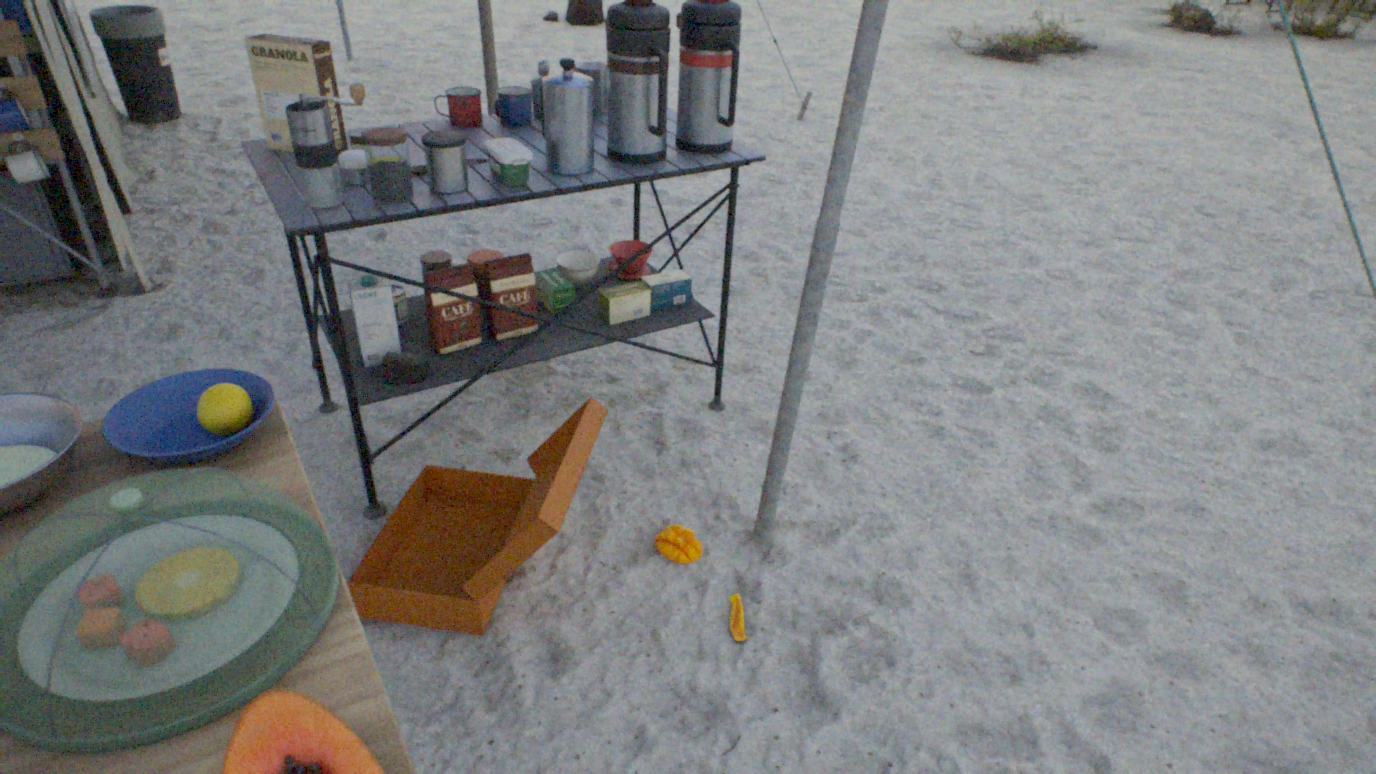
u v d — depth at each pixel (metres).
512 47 6.457
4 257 2.871
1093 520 2.145
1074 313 3.109
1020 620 1.855
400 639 1.741
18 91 2.482
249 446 1.089
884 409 2.527
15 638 0.798
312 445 2.266
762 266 3.336
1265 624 1.876
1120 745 1.604
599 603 1.845
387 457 2.237
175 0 7.472
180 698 0.735
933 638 1.802
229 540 0.793
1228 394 2.681
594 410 1.864
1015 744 1.597
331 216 1.653
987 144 4.852
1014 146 4.842
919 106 5.499
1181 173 4.554
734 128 4.906
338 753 0.677
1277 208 4.154
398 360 1.965
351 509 2.062
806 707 1.645
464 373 2.037
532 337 2.056
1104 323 3.052
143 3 7.296
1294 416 2.590
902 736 1.601
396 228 3.496
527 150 1.817
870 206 3.941
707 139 2.056
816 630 1.807
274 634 0.841
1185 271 3.470
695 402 2.515
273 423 1.133
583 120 1.842
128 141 4.250
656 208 3.806
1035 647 1.794
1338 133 5.379
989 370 2.742
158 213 3.522
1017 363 2.787
